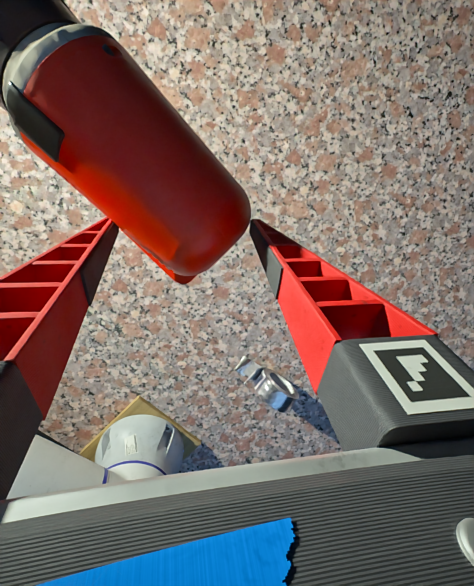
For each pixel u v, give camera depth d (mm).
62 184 530
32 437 63
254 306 643
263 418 722
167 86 515
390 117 581
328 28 527
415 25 547
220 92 529
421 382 60
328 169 590
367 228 633
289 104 550
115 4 477
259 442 739
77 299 90
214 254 129
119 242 570
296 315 93
